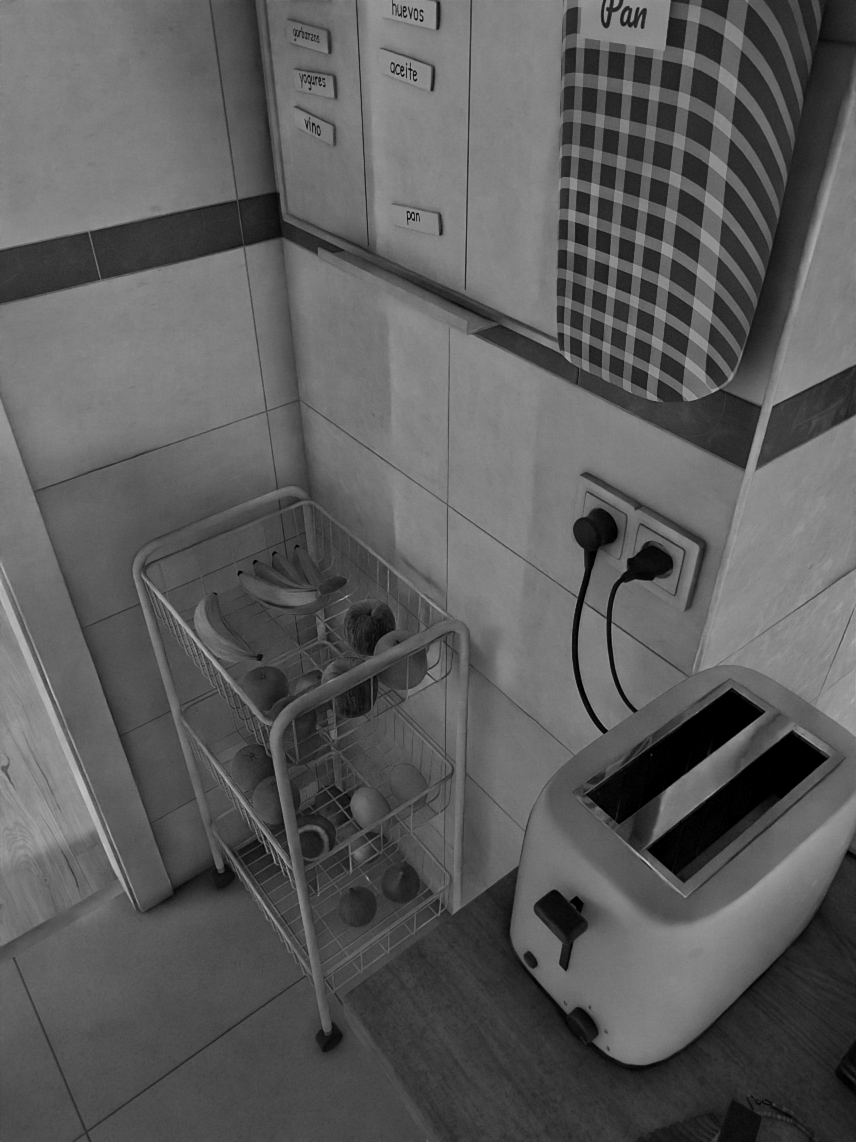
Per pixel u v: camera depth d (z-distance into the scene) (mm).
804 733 660
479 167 829
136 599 1357
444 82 821
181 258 1129
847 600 1068
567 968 639
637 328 633
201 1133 1436
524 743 1220
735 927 563
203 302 1179
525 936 678
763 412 691
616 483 862
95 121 988
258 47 1058
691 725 683
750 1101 637
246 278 1201
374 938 1468
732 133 524
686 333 615
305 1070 1510
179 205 1094
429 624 1226
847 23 536
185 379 1220
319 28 934
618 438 836
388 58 864
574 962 626
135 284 1109
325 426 1325
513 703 1200
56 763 2033
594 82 567
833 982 704
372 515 1317
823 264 632
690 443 768
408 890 1593
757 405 698
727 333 625
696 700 758
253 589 1315
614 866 575
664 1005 585
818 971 711
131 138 1020
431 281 958
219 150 1091
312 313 1219
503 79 762
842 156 578
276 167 1141
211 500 1351
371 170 966
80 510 1220
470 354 968
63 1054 1533
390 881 1597
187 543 1364
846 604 1074
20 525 1164
